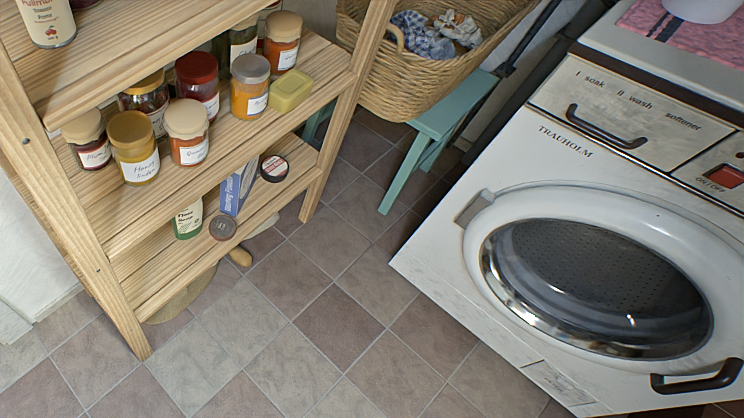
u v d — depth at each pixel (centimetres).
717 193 62.4
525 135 78.4
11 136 40.8
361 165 157.5
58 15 45.7
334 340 124.6
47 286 122.3
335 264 137.2
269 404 116.2
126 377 121.2
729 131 57.7
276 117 84.9
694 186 63.9
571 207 75.3
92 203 75.7
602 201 72.1
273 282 134.8
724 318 67.5
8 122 39.5
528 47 124.4
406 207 147.6
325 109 148.8
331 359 121.9
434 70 92.7
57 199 51.3
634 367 84.1
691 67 58.7
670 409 102.3
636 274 105.5
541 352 106.4
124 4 52.8
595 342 89.5
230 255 136.3
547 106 72.2
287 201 115.1
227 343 125.3
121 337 127.2
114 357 124.2
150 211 74.3
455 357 120.9
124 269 105.9
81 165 77.8
